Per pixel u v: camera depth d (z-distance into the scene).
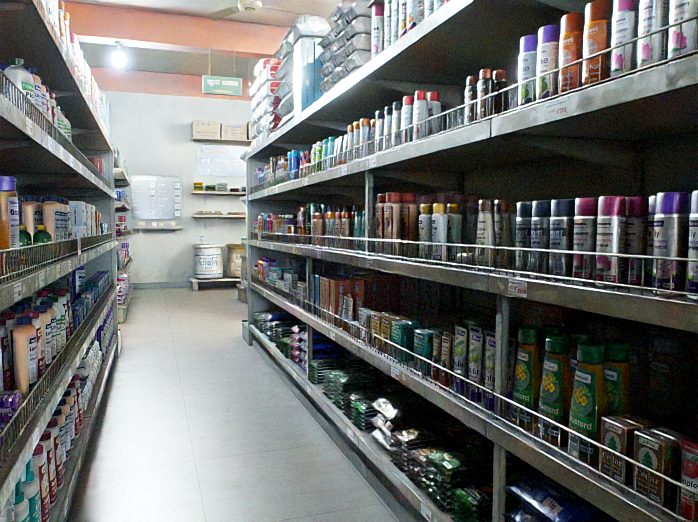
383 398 2.123
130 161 8.731
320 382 2.912
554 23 1.537
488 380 1.406
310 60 2.999
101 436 2.681
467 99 1.470
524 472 1.617
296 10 6.257
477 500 1.490
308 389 2.883
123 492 2.118
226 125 8.870
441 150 1.519
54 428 1.738
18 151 1.640
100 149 4.093
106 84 8.556
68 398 2.045
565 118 1.064
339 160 2.489
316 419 2.875
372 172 2.134
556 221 1.152
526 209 1.262
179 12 6.320
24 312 1.706
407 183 2.745
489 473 1.655
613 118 1.127
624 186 1.487
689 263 0.874
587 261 1.088
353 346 2.219
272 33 6.728
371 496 2.089
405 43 1.714
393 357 1.903
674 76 0.840
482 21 1.523
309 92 3.007
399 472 1.872
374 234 2.238
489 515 1.496
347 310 2.469
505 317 1.337
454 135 1.450
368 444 2.112
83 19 6.075
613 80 1.005
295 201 4.715
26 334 1.479
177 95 8.891
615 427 1.016
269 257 4.701
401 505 1.893
